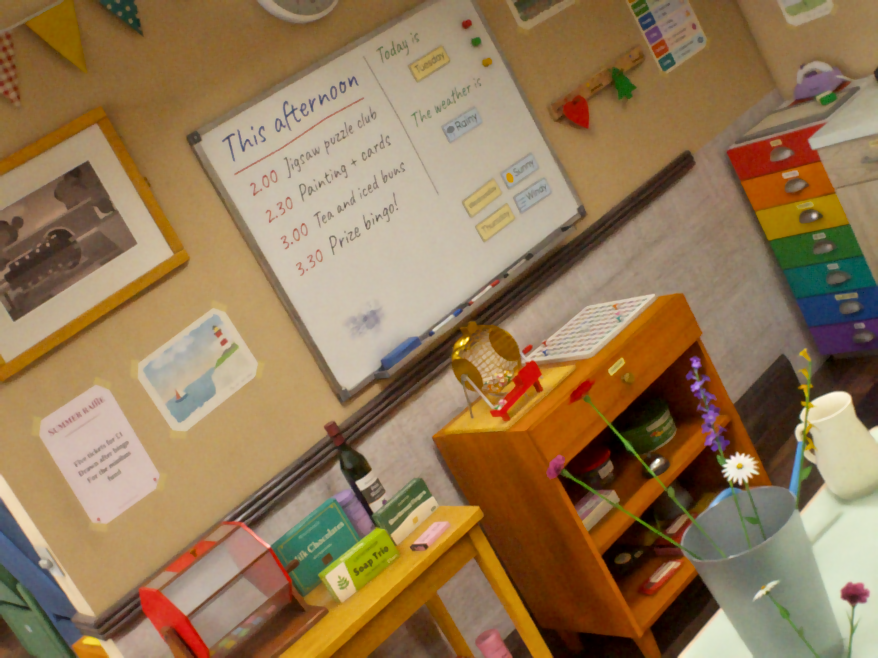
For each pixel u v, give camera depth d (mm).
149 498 3108
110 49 3161
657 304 3610
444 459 3589
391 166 3611
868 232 4039
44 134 3041
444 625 3474
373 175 3572
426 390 3620
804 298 4532
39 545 3004
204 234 3267
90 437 3036
